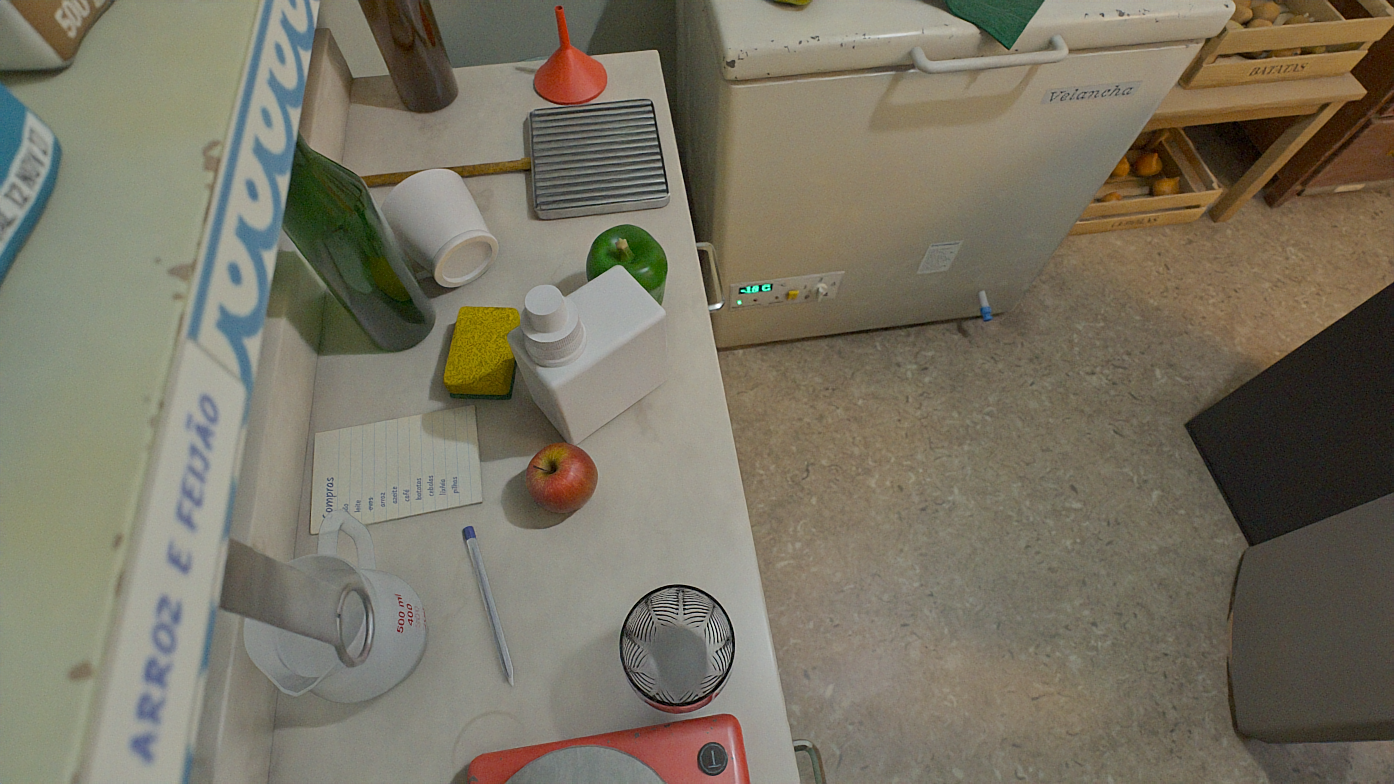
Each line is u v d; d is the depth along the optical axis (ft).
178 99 0.600
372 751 1.751
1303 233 6.371
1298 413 4.455
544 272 2.471
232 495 0.524
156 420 0.457
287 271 2.177
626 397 2.134
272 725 1.762
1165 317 5.905
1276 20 5.459
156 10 0.658
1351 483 4.173
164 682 0.428
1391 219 6.467
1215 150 6.869
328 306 2.392
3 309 0.494
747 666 1.857
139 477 0.437
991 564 4.887
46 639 0.389
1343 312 5.952
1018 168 4.241
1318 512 4.409
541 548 2.002
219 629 1.668
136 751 0.399
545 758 1.624
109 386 0.466
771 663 1.861
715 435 2.177
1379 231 6.395
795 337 5.614
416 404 2.217
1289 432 4.536
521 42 5.178
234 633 1.665
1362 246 6.306
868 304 5.345
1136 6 3.406
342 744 1.757
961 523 5.027
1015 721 4.411
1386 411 3.918
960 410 5.462
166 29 0.645
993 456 5.279
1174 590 4.813
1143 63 3.663
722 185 4.020
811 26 3.298
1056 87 3.719
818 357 5.678
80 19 0.616
